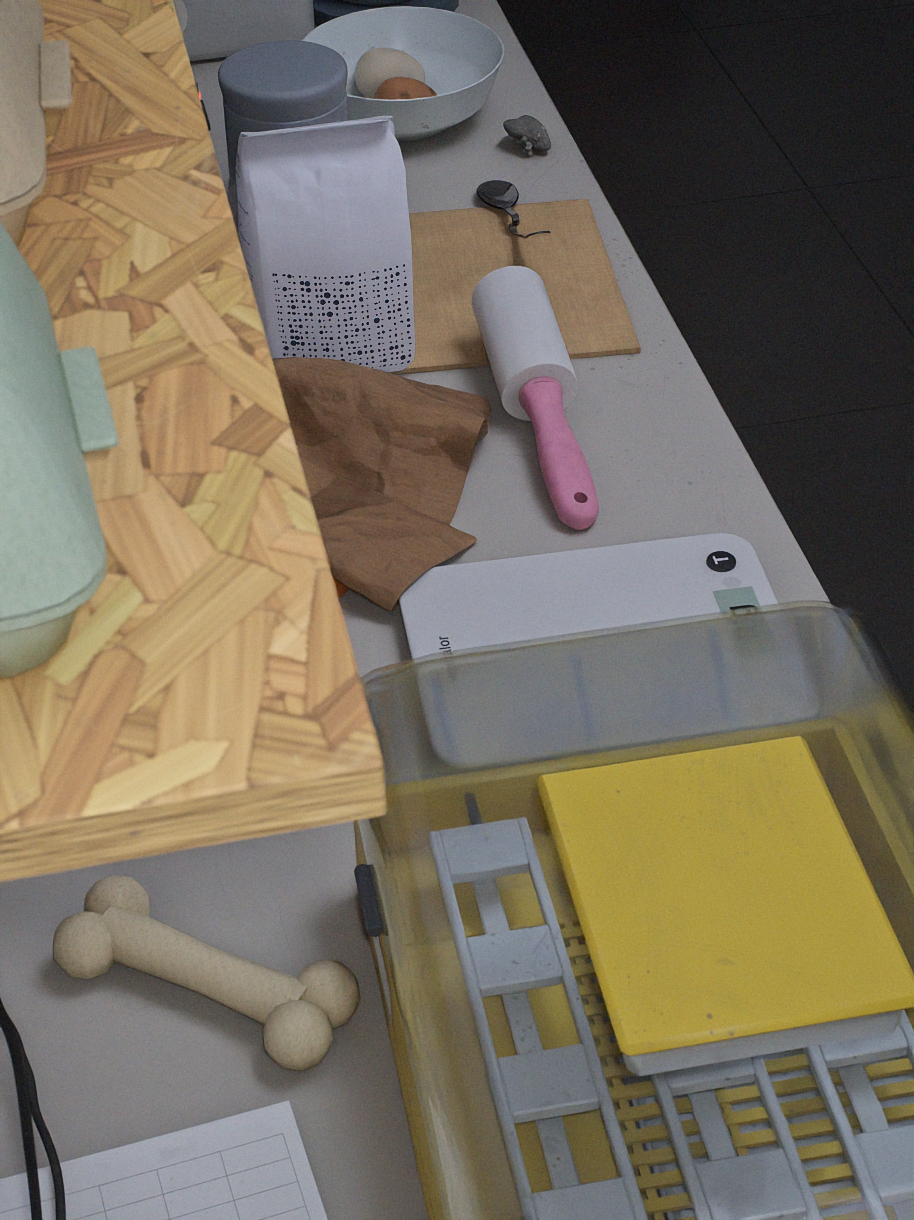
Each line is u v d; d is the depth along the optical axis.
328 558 1.229
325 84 1.473
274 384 0.583
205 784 0.464
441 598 1.222
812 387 2.937
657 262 3.199
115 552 0.527
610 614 1.209
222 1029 1.009
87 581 0.470
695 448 1.360
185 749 0.473
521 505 1.317
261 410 0.573
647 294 1.502
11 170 0.602
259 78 1.480
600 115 3.564
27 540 0.458
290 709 0.482
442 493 1.314
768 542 1.285
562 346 1.370
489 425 1.384
